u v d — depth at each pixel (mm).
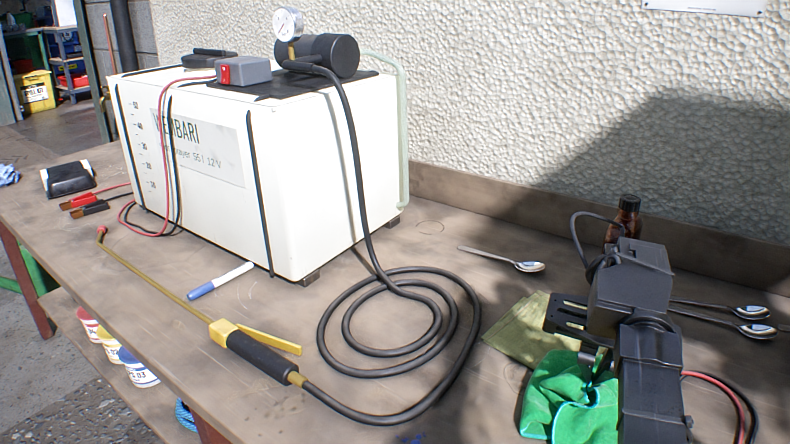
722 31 766
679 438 267
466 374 642
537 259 916
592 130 956
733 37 759
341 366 642
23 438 1113
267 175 751
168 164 941
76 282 832
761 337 673
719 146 828
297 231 785
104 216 1092
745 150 804
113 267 885
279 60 919
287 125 718
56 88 5180
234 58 834
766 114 766
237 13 1469
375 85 882
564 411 546
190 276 863
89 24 2132
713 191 858
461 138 1143
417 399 602
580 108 956
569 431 534
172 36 1729
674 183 896
